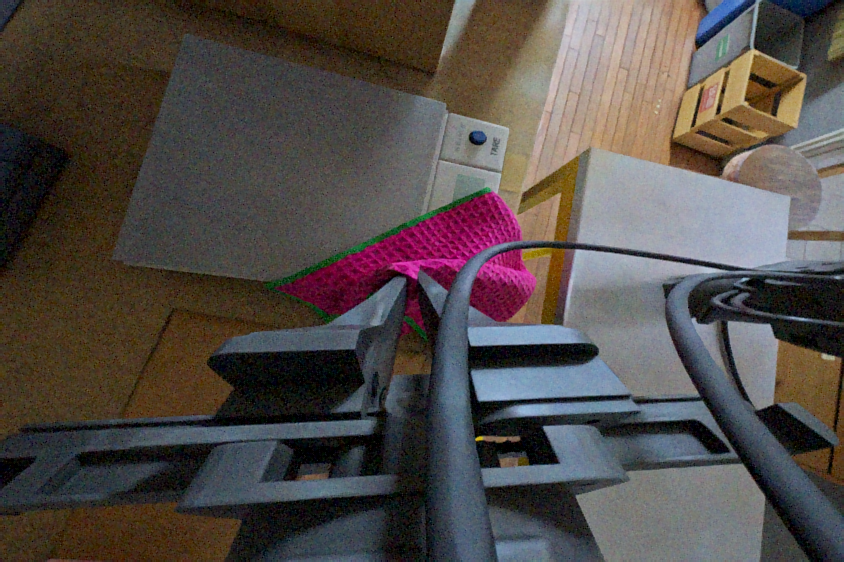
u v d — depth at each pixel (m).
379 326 0.069
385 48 0.211
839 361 0.705
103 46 0.182
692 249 0.278
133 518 0.173
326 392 0.055
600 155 0.260
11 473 0.051
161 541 0.176
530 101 0.247
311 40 0.210
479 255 0.080
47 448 0.050
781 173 0.825
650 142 1.282
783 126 1.102
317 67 0.210
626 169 0.265
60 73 0.177
